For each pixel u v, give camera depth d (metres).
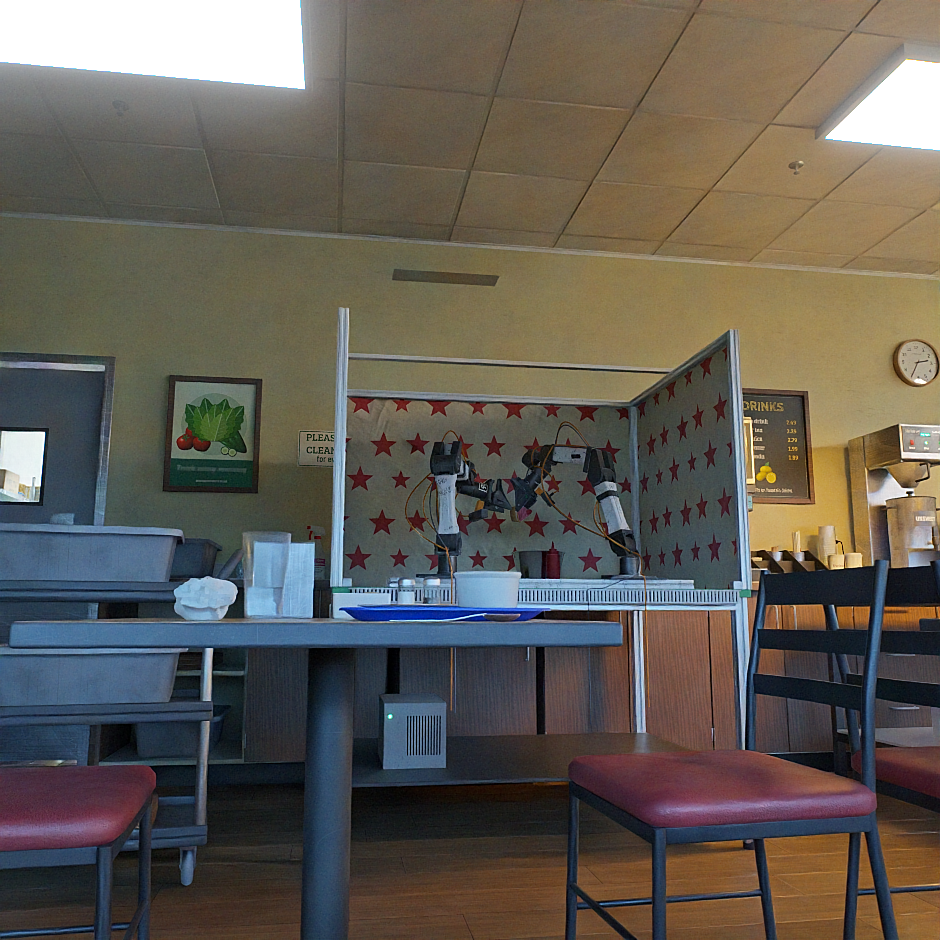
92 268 4.550
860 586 1.492
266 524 4.478
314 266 4.744
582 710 3.859
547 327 4.902
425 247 4.864
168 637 1.032
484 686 3.807
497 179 4.181
